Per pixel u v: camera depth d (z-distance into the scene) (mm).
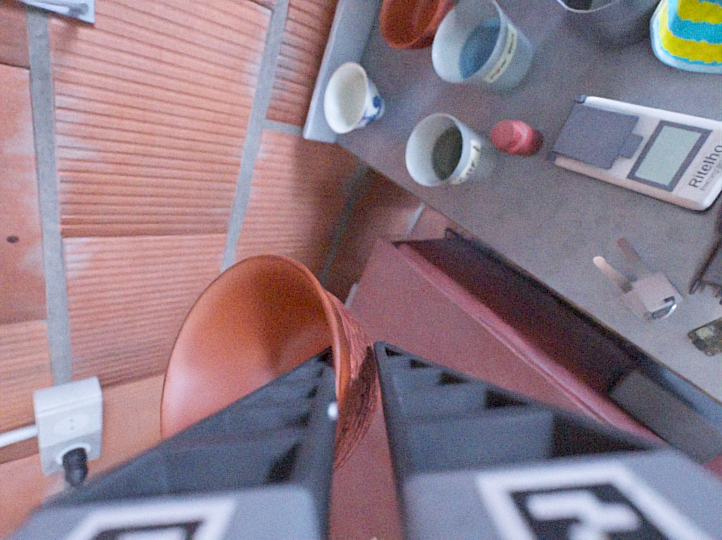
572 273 373
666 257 318
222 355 161
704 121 273
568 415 61
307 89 575
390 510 572
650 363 387
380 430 572
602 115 311
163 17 418
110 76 420
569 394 368
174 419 143
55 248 493
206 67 473
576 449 59
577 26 350
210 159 546
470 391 77
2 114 385
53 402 589
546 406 65
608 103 315
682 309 314
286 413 77
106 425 738
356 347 120
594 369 429
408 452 54
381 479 581
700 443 336
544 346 433
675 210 311
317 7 512
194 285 666
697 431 337
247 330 165
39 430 582
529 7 379
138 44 418
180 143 508
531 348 419
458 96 447
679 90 302
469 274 536
